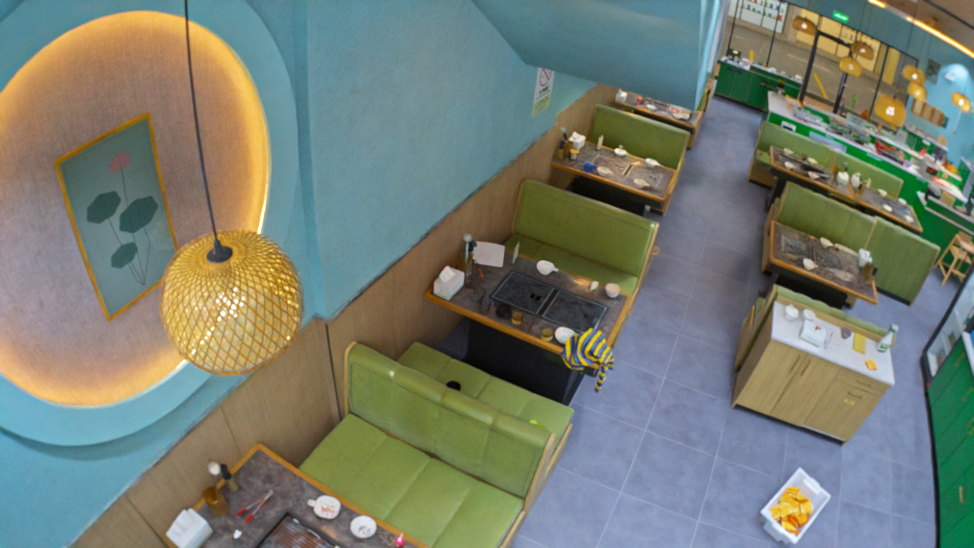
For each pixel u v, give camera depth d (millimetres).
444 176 3457
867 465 3410
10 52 885
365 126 2514
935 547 2598
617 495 3325
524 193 4767
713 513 3185
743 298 5160
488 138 3871
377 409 3057
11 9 869
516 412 3349
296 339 2686
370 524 2284
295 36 1957
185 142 1679
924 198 6055
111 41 1240
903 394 4054
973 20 2232
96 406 1528
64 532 1458
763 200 7030
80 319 1451
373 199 2808
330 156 2359
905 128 9758
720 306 5029
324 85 2141
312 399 3007
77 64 1160
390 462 2961
